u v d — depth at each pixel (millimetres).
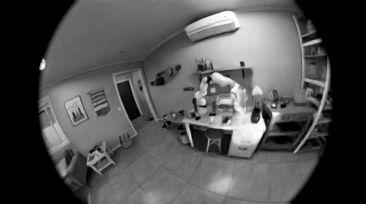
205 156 1107
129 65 1893
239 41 780
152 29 920
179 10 614
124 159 1082
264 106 811
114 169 747
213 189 507
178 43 1344
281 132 479
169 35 1299
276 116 495
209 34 921
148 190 532
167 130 2134
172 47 1455
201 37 1019
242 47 797
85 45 335
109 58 1115
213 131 1142
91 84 973
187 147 1413
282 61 467
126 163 986
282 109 466
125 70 1803
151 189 558
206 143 1404
